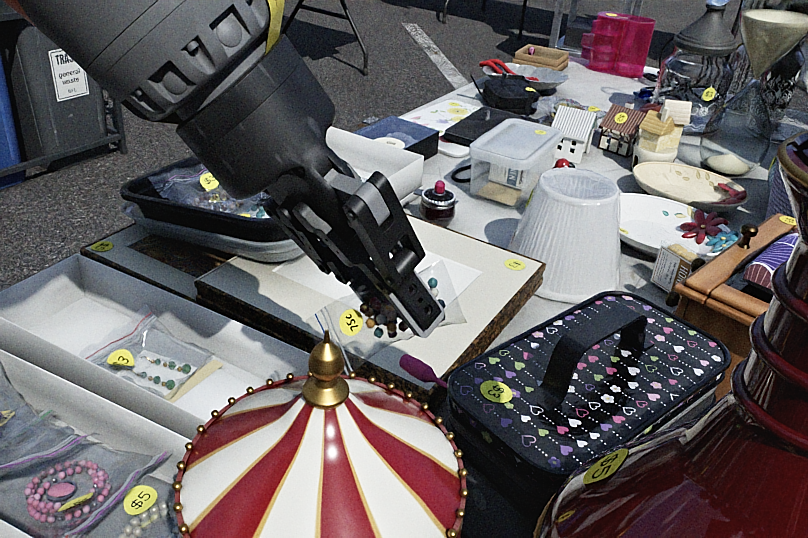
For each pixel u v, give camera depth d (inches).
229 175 14.06
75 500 18.43
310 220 14.73
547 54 61.14
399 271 14.51
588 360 19.84
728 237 33.40
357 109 138.23
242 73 13.33
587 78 58.16
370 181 13.44
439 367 22.57
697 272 23.76
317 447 11.37
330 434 11.41
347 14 153.70
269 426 11.99
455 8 220.88
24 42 95.99
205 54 12.58
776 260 22.88
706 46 45.40
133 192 30.23
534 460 16.45
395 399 13.65
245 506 11.20
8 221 92.69
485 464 17.80
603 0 244.12
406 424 12.77
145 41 12.15
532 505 16.91
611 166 42.81
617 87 56.49
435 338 23.86
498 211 36.82
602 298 22.59
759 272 22.87
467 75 161.96
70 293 27.23
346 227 14.83
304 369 23.16
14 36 96.03
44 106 100.90
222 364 24.60
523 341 20.28
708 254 31.87
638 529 9.63
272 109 13.43
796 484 8.45
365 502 11.21
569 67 60.63
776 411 8.42
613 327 18.63
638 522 9.68
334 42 178.54
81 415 21.39
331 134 39.78
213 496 11.58
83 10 11.91
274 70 13.43
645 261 33.31
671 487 9.54
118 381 21.41
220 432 12.72
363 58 168.30
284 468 11.34
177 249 29.66
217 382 23.79
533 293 28.23
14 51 97.59
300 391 12.78
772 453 8.56
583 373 19.39
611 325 18.70
